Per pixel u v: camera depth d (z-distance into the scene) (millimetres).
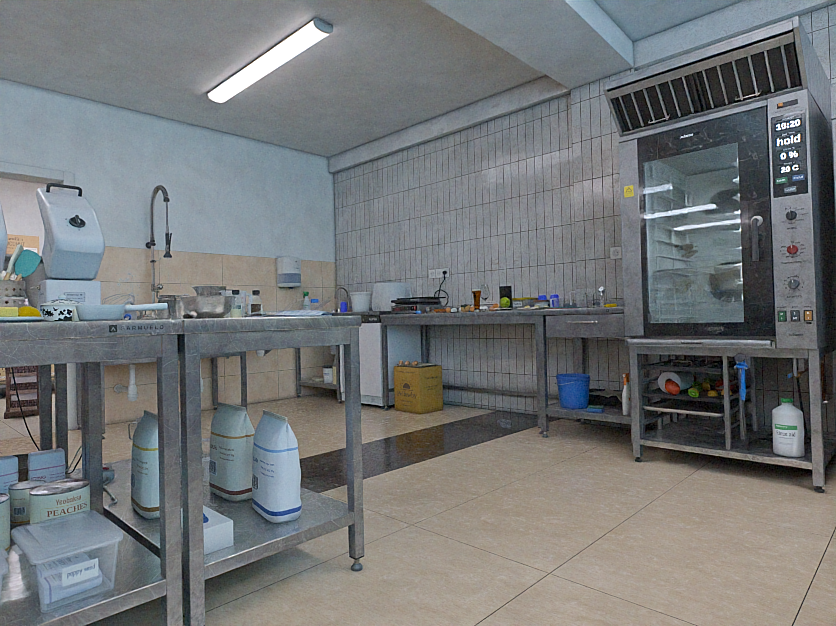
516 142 4560
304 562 1850
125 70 4012
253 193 5588
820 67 2684
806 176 2382
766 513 2183
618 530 2052
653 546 1904
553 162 4317
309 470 2985
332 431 4012
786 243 2437
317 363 6099
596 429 3841
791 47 2323
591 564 1780
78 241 1958
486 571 1750
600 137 3967
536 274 4434
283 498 1683
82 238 1970
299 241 5976
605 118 3939
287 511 1688
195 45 3678
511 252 4604
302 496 1938
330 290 6261
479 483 2673
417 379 4643
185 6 3223
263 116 4982
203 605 1399
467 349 4949
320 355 6132
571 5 3019
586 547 1912
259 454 1745
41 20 3330
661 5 3345
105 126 4601
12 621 1162
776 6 3197
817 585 1607
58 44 3618
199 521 1398
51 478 1905
